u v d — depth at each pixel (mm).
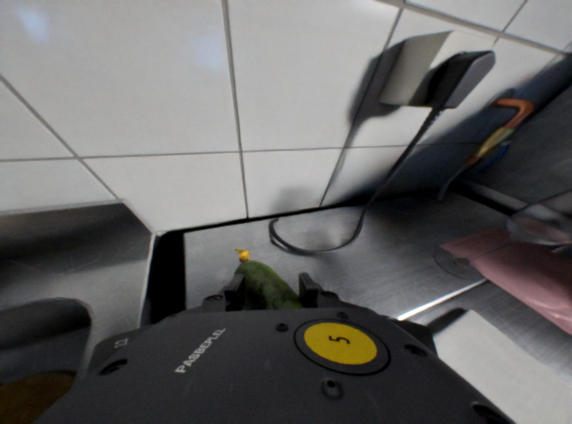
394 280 216
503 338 168
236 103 169
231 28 129
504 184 374
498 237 298
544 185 329
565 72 276
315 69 167
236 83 156
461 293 211
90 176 179
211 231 260
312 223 292
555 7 191
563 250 284
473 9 168
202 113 166
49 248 219
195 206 257
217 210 278
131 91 139
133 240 247
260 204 298
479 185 410
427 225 311
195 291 187
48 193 180
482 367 148
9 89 121
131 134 162
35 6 99
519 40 210
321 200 350
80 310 207
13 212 175
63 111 136
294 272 214
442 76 163
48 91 126
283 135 211
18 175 160
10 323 187
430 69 160
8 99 123
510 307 199
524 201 356
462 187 438
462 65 149
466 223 325
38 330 215
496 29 190
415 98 180
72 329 240
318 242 258
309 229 280
